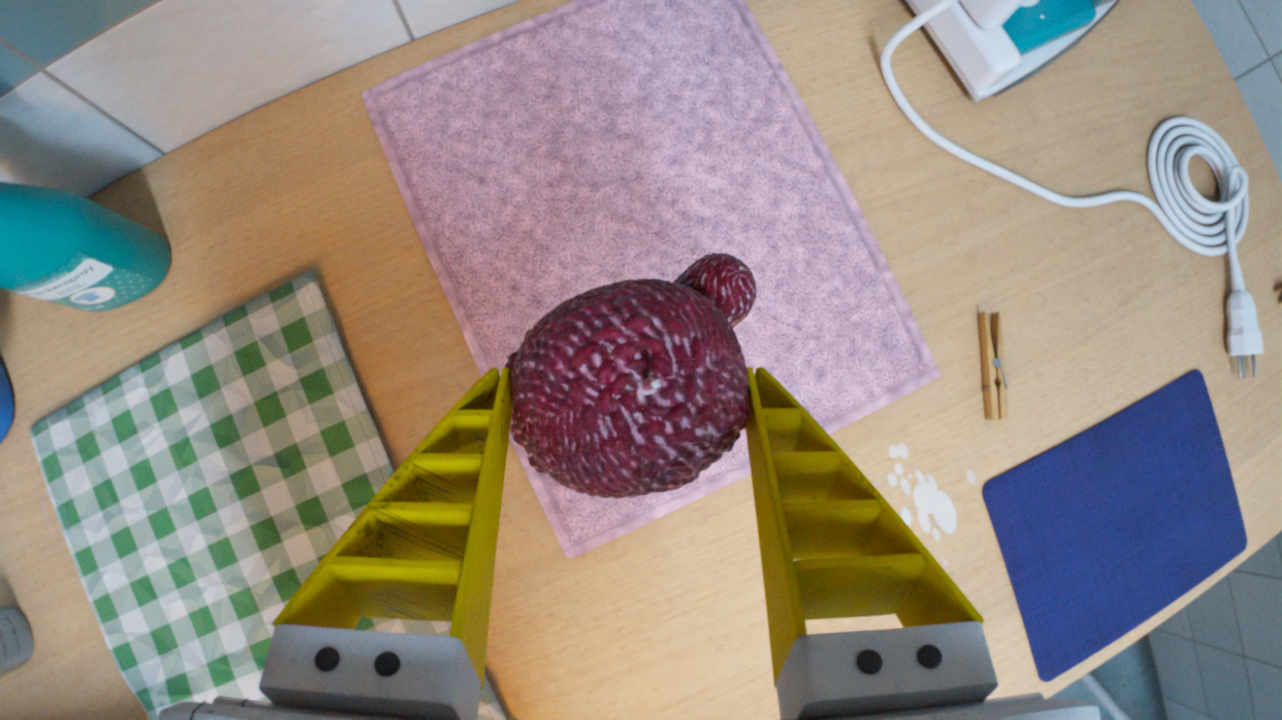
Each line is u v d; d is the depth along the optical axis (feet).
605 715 1.392
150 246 1.354
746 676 1.410
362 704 0.359
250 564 1.375
